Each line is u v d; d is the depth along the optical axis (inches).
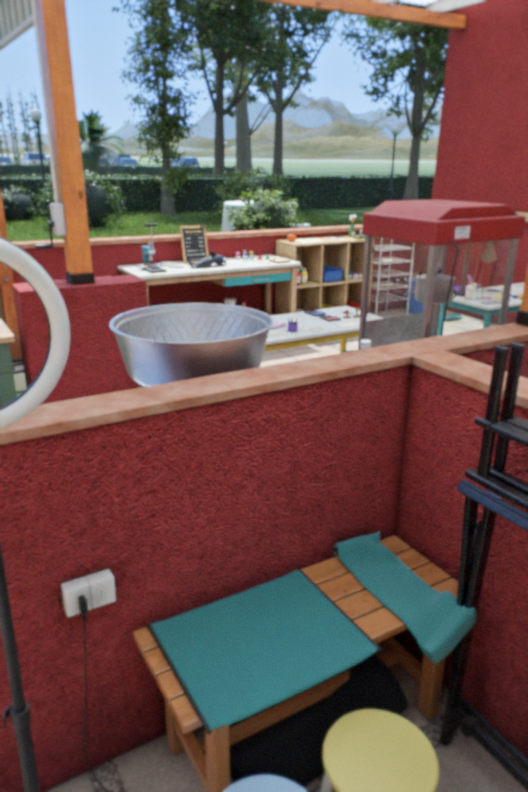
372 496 82.76
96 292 118.85
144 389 65.48
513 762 67.50
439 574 78.09
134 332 84.32
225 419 66.88
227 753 61.63
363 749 61.80
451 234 86.28
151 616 70.03
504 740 69.98
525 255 254.65
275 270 231.00
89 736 70.80
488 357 86.03
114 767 72.91
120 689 70.99
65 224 114.93
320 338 171.90
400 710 77.49
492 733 71.29
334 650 65.70
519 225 92.67
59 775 70.33
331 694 77.32
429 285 87.78
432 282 87.83
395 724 64.53
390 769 59.89
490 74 255.02
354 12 234.16
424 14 249.62
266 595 73.82
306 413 72.44
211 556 71.79
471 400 71.19
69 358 120.14
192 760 68.37
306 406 72.11
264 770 69.64
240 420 67.93
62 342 40.54
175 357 71.48
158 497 65.60
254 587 75.16
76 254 116.75
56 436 57.82
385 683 77.89
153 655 64.96
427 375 76.60
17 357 209.86
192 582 71.54
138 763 73.33
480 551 66.91
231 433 67.85
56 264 211.90
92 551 63.57
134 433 61.83
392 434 81.01
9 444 55.84
